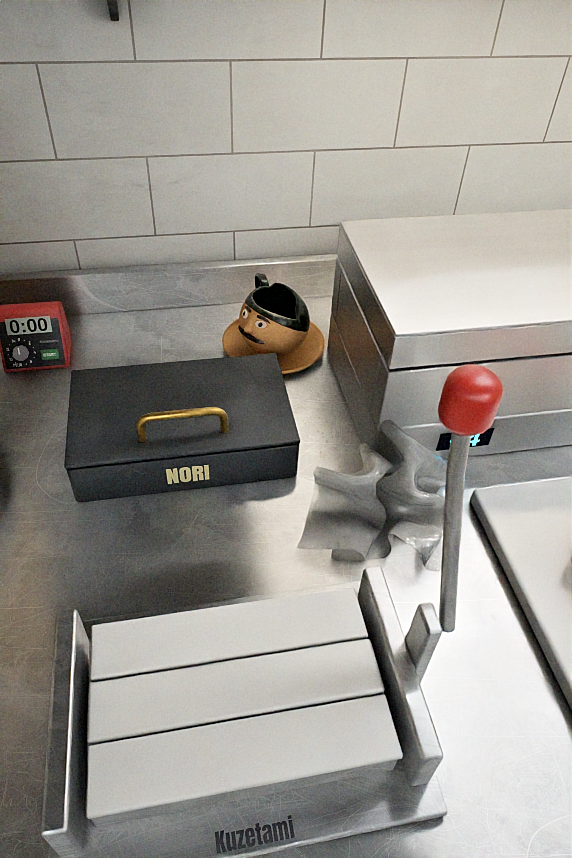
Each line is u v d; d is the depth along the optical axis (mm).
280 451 642
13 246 797
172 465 627
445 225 706
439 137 800
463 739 497
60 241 804
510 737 500
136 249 830
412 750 443
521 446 710
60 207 774
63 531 618
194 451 621
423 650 453
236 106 731
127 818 433
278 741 440
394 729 448
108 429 637
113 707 451
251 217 828
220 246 849
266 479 669
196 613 504
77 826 415
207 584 584
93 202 777
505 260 659
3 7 627
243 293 886
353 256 666
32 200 762
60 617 484
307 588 572
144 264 847
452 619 452
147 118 722
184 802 431
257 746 437
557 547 604
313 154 786
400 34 710
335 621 504
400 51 722
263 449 636
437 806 453
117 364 794
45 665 525
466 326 575
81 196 769
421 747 429
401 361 587
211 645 486
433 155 815
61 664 459
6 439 699
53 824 389
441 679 530
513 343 597
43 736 487
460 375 372
